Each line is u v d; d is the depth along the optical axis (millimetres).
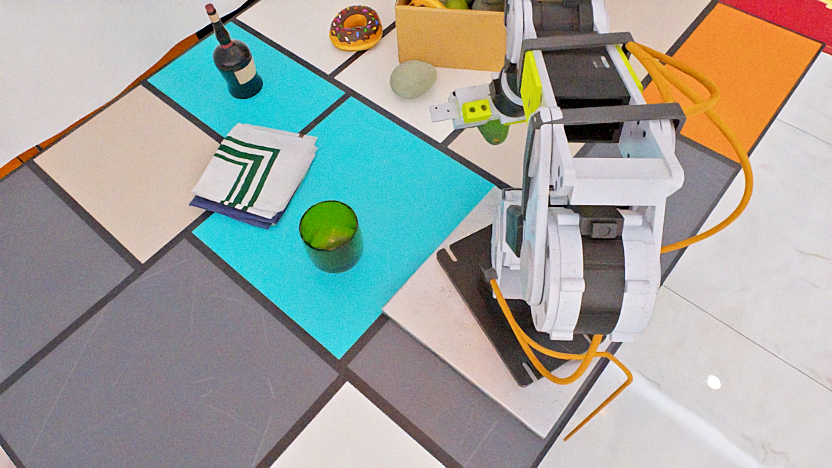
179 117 922
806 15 2081
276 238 793
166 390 688
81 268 783
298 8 1050
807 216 1651
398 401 667
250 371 695
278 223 805
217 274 767
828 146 1777
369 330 715
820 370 1421
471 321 698
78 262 788
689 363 1446
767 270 1569
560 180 306
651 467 1325
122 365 707
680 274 1575
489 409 657
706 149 836
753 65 918
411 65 872
